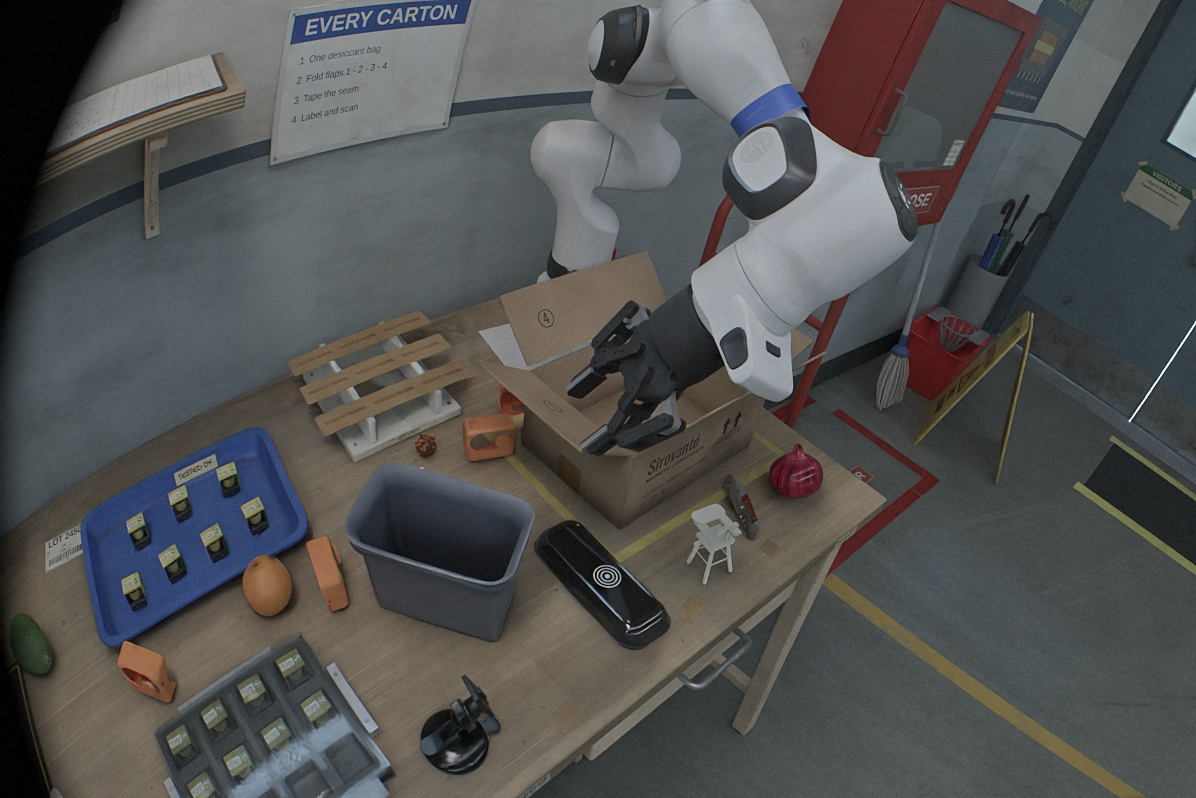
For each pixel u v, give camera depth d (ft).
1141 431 12.532
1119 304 11.840
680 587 3.004
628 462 2.863
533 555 2.769
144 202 1.376
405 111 2.533
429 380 2.942
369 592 2.237
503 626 2.463
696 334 1.842
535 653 2.451
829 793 5.315
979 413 10.653
